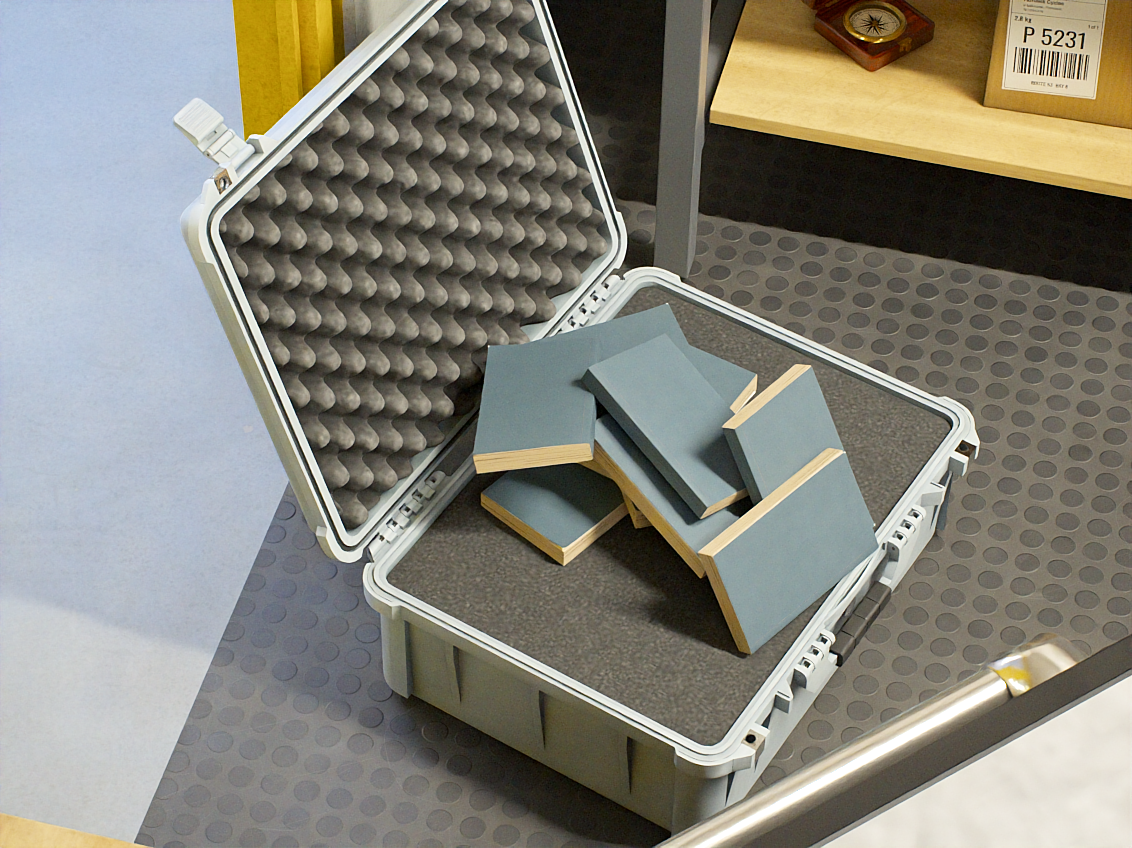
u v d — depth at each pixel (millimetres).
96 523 3016
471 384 2873
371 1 3016
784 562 2712
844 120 3155
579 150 2971
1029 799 2056
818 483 2726
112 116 3446
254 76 2919
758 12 3277
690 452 2735
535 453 2704
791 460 2733
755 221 3338
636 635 2729
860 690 2882
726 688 2688
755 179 3387
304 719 2849
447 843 2752
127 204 3343
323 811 2775
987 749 2085
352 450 2763
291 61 2874
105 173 3378
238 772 2805
